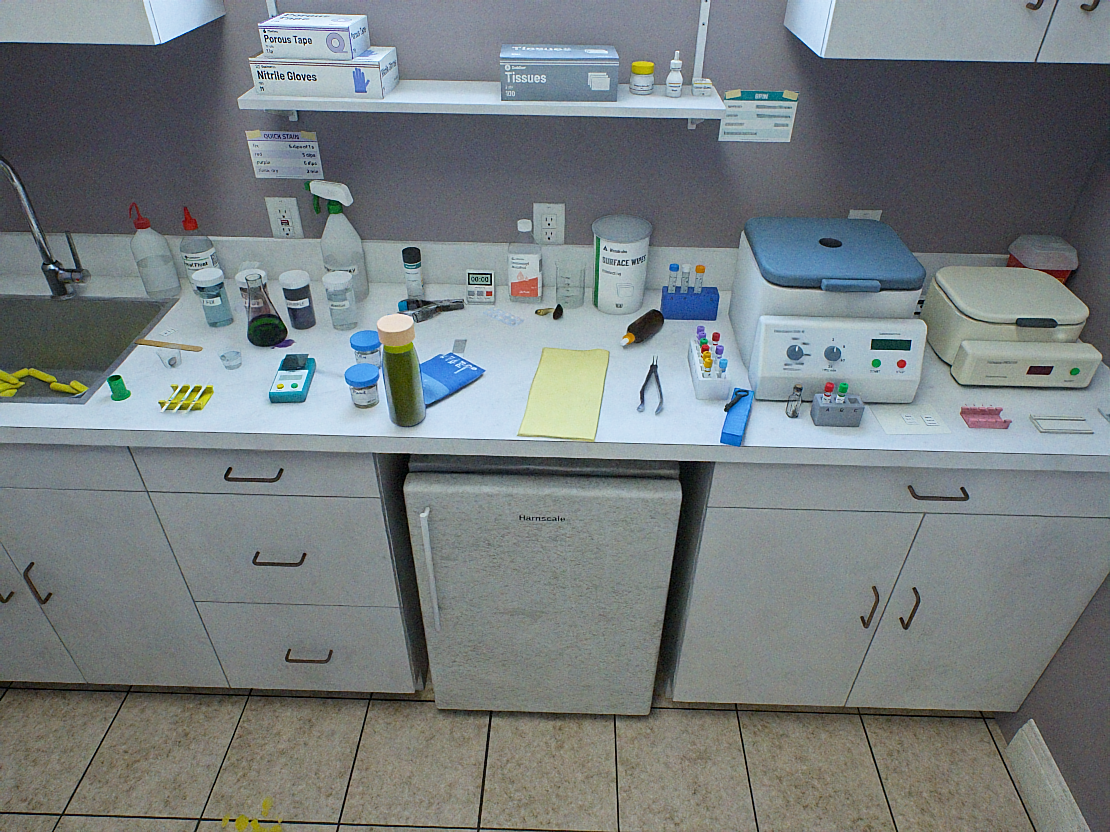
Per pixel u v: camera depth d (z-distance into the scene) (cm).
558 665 174.5
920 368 138.2
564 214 169.8
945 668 172.2
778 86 152.9
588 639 168.4
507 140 160.7
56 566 159.1
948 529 145.9
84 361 179.9
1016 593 156.4
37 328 175.1
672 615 185.6
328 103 139.9
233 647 174.4
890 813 172.3
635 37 148.2
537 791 175.2
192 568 158.4
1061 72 150.0
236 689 195.2
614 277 163.1
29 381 177.8
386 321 125.7
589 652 171.2
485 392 144.1
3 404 139.1
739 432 132.6
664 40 148.3
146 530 151.9
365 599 162.9
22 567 159.6
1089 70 149.6
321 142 162.0
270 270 178.4
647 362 153.3
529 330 162.8
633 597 159.5
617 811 171.9
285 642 172.7
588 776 178.1
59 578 161.4
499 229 172.7
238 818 169.3
